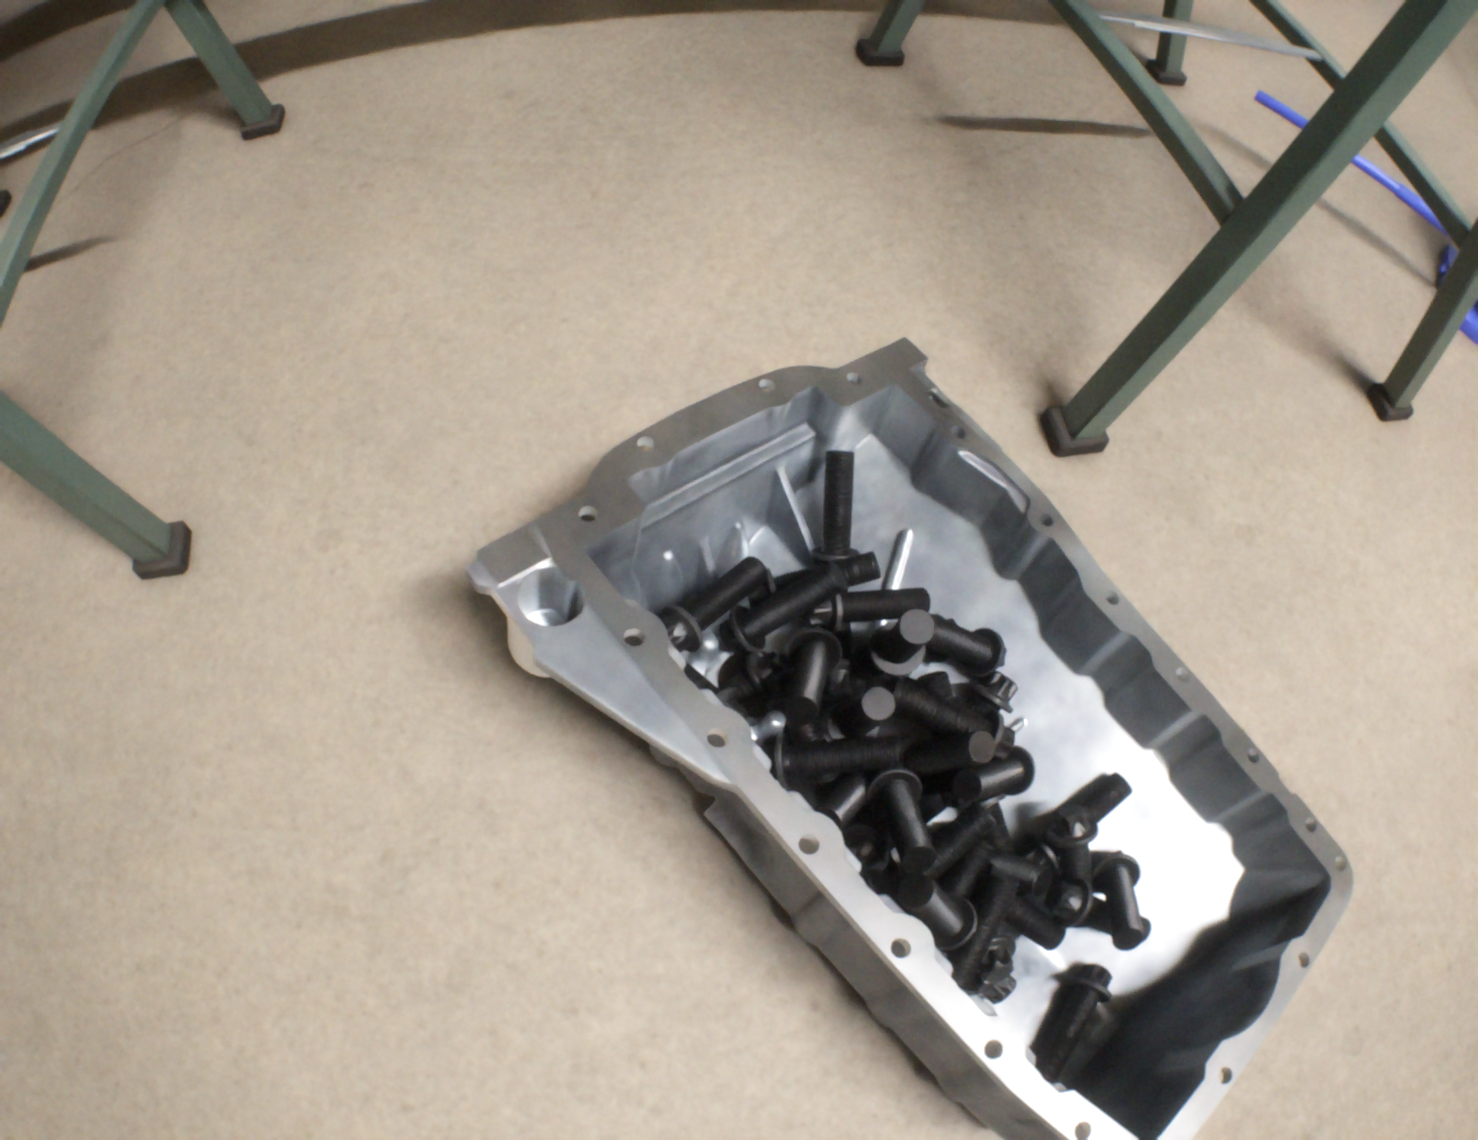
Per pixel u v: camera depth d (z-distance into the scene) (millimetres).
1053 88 821
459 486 569
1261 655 563
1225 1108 434
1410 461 655
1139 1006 448
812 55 803
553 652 388
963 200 722
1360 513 624
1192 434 637
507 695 514
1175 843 468
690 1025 445
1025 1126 378
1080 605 473
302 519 550
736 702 460
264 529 545
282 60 773
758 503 530
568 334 626
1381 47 328
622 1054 435
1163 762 479
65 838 443
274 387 592
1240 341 687
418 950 448
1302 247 759
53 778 458
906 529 529
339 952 442
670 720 383
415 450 578
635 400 606
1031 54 848
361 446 576
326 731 495
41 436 402
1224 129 834
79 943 417
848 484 508
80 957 414
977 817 414
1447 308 540
